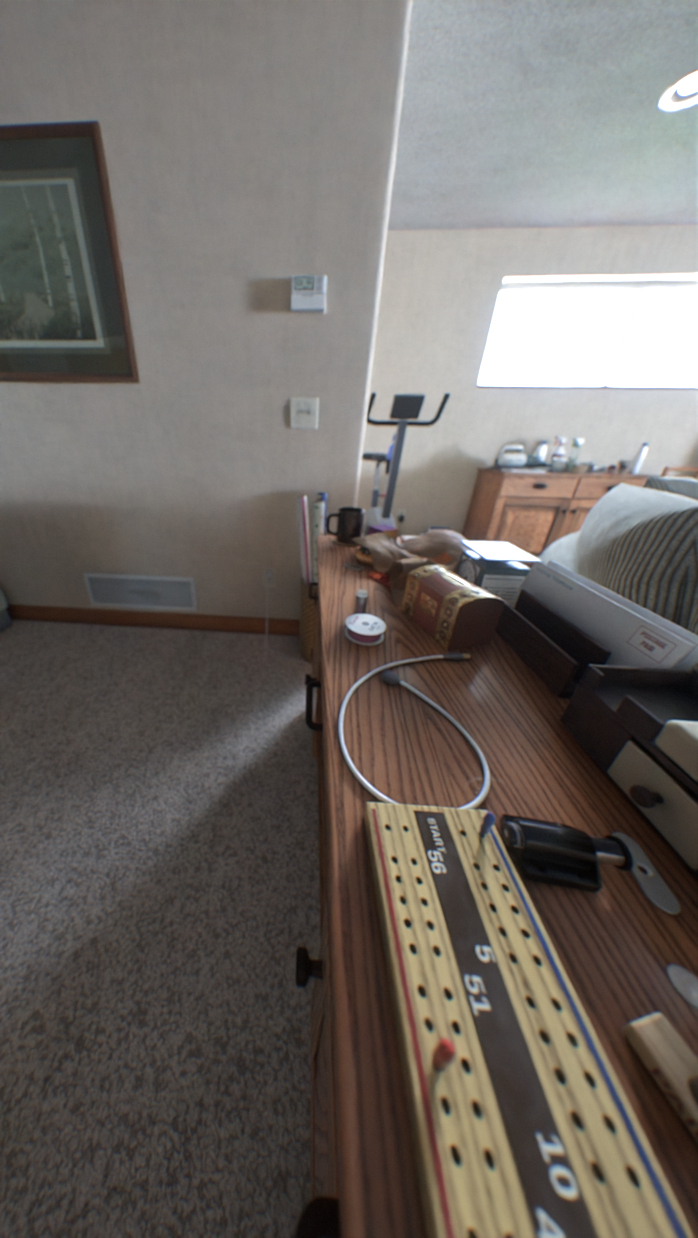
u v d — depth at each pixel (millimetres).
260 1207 457
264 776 1036
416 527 3051
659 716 296
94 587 1739
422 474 2848
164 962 667
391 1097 156
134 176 1054
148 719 1235
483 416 2624
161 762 1074
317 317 1174
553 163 1643
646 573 586
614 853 231
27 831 882
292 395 1286
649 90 1295
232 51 929
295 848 856
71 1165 481
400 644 500
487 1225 123
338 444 1349
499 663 462
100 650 1623
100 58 953
